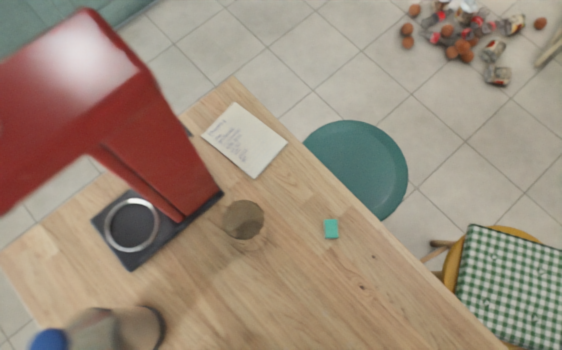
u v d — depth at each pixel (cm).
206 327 71.7
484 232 100.2
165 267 75.1
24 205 173.0
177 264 75.2
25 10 157.1
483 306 95.1
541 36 198.3
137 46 198.3
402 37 198.7
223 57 195.9
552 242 166.3
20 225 170.3
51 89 37.7
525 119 184.1
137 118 42.0
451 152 179.3
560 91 188.5
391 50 196.4
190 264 75.2
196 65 194.6
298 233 76.9
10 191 36.3
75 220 78.0
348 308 72.5
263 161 80.8
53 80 38.0
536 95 188.0
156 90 40.5
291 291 73.5
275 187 79.8
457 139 181.2
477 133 182.1
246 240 76.6
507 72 182.8
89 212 78.5
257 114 85.0
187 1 206.7
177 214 70.7
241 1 206.5
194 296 73.4
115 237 74.5
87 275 74.7
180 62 195.2
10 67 38.5
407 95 188.5
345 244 76.2
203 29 201.2
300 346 70.6
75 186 175.6
